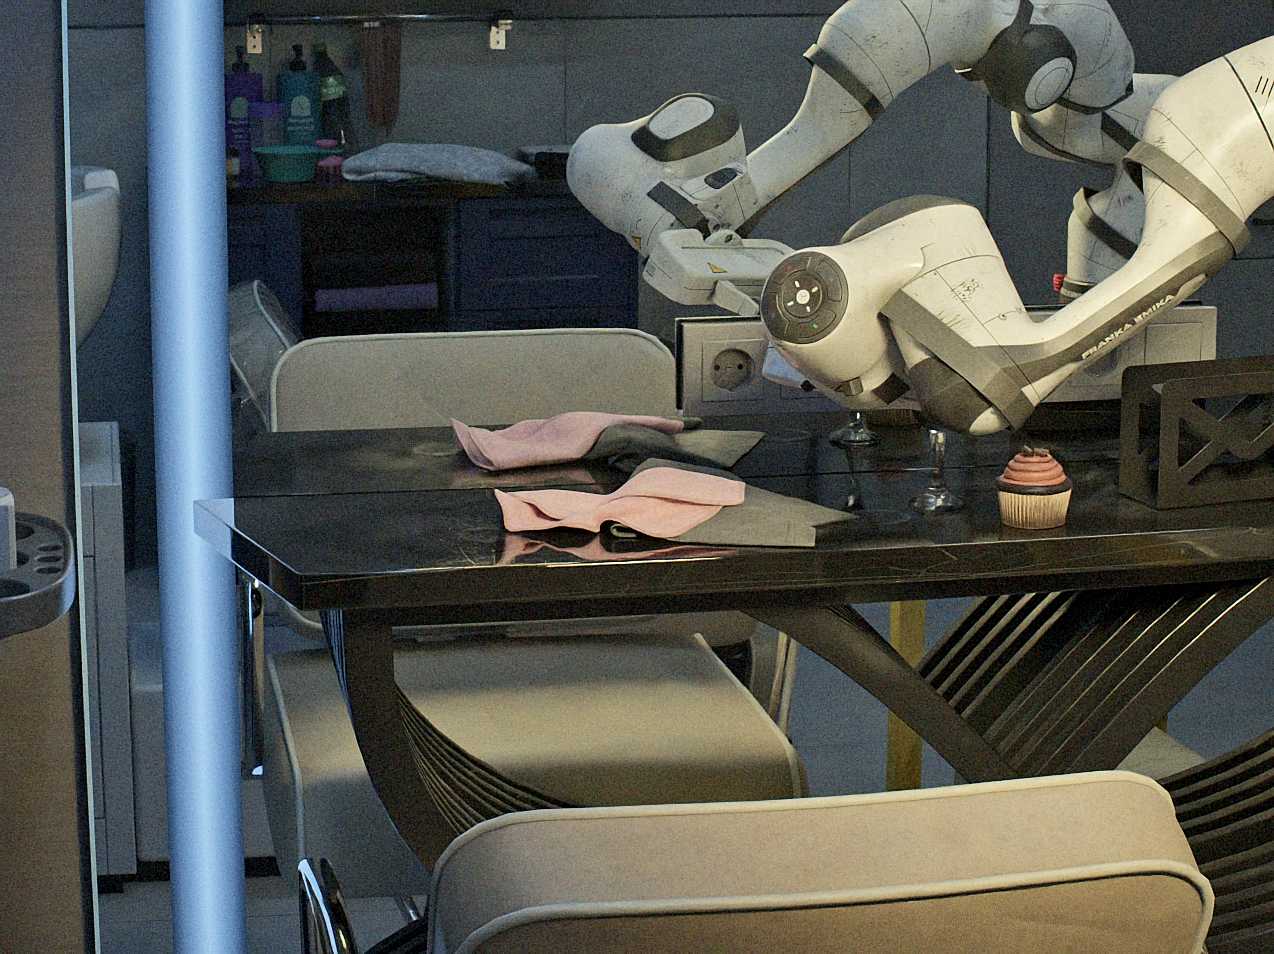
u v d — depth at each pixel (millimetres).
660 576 2278
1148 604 2548
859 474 2571
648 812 1705
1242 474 2511
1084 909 1690
